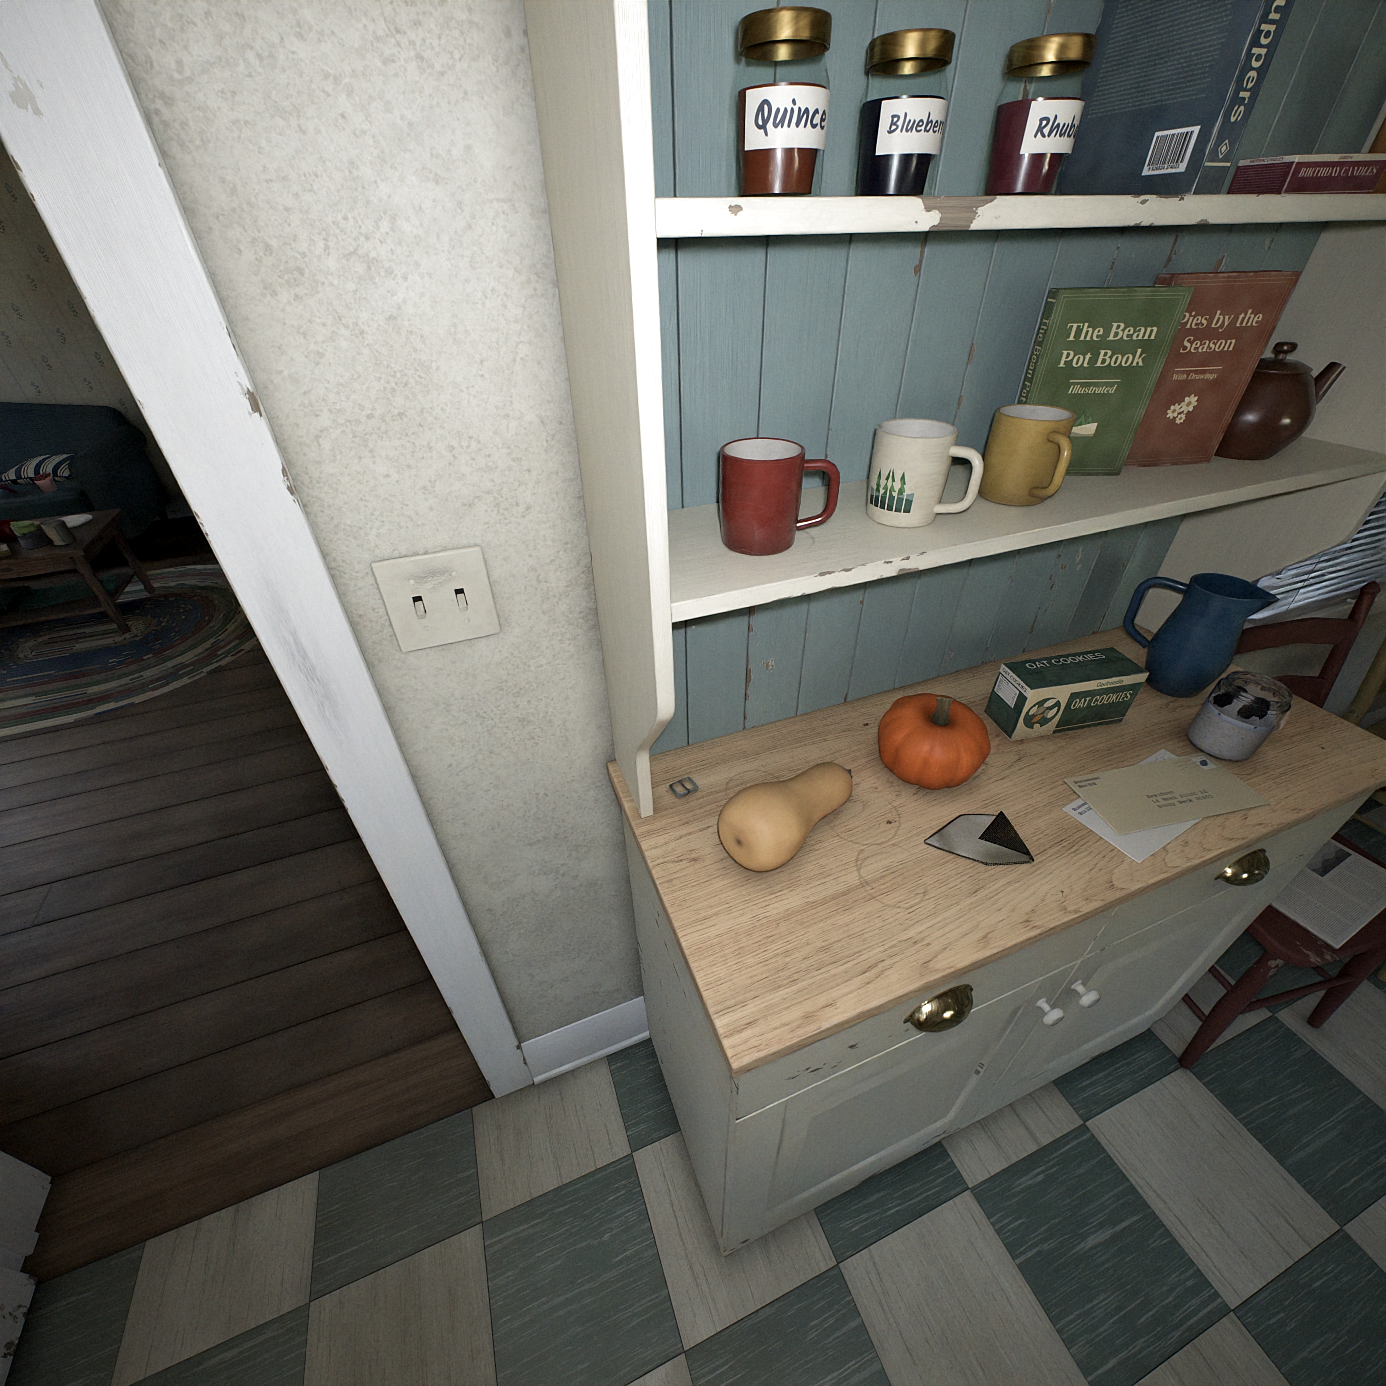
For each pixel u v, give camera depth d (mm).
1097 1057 1403
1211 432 800
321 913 1746
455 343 574
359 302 532
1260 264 845
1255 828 808
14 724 2460
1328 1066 1379
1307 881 1237
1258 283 700
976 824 815
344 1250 1160
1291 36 683
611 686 817
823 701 1019
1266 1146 1262
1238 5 482
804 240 618
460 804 882
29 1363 1050
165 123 439
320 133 469
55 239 438
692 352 638
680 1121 1276
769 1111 748
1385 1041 1419
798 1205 1098
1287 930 1161
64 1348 1063
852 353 702
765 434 718
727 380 667
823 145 445
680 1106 1211
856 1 528
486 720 819
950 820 829
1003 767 908
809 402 716
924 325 715
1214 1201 1193
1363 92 755
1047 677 919
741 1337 1058
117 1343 1067
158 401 507
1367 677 1412
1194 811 828
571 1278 1122
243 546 587
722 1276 1120
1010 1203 1196
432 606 700
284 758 2278
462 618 721
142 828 2015
